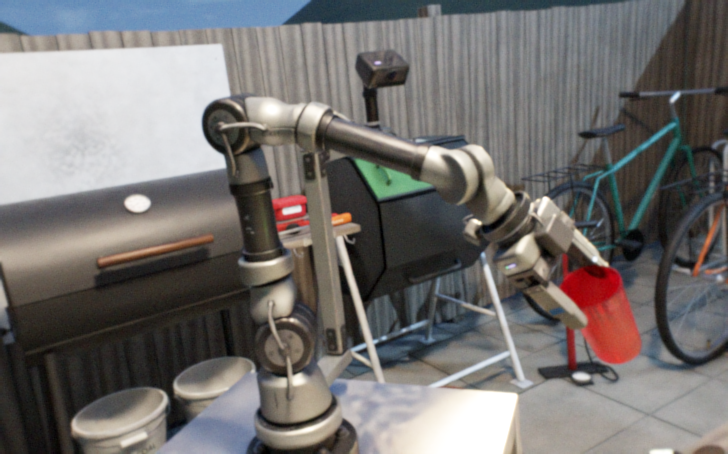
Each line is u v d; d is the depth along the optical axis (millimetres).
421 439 996
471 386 2560
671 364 2582
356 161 2165
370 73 1192
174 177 1794
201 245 1668
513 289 3405
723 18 3762
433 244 2233
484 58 3078
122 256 1505
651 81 3822
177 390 1883
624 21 3612
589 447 2090
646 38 3740
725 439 1341
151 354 2356
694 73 3955
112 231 1574
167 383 2405
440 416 1055
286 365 871
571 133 3498
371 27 2701
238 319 2530
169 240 1628
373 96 1278
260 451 931
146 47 2212
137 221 1611
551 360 2708
